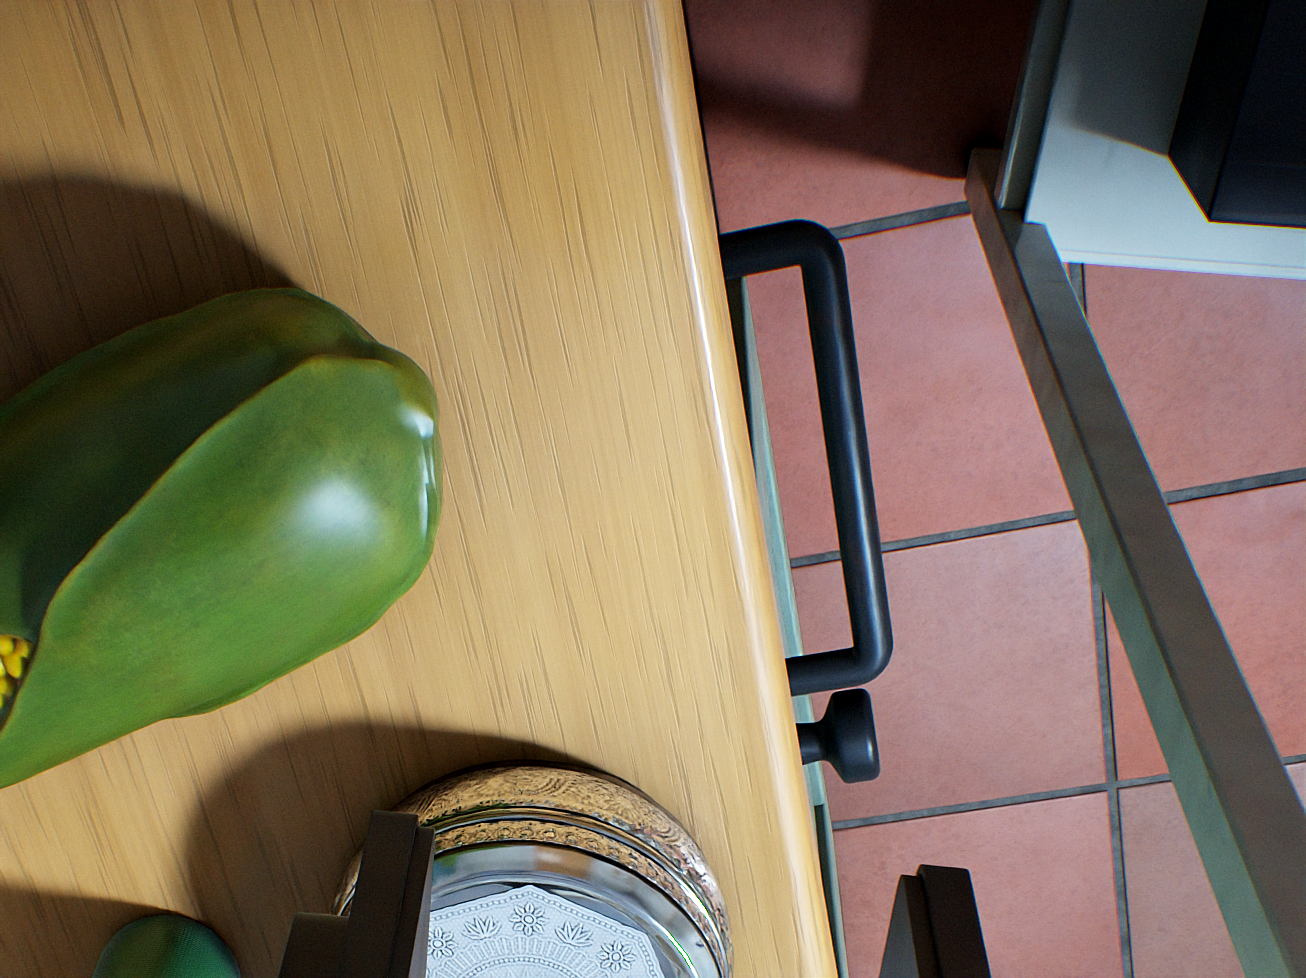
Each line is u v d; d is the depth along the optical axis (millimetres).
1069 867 1485
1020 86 1093
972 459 1330
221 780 441
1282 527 1344
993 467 1332
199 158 373
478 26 359
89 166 375
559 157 370
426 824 420
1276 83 966
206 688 371
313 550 350
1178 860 1478
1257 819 638
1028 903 1503
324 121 369
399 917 224
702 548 407
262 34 362
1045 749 1436
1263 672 1398
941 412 1315
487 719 430
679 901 413
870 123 1226
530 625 418
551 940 415
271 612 356
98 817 447
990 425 1318
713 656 419
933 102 1219
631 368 389
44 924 463
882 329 1289
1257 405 1303
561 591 414
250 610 355
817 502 1350
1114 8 1048
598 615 416
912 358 1298
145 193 377
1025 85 1086
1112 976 1532
